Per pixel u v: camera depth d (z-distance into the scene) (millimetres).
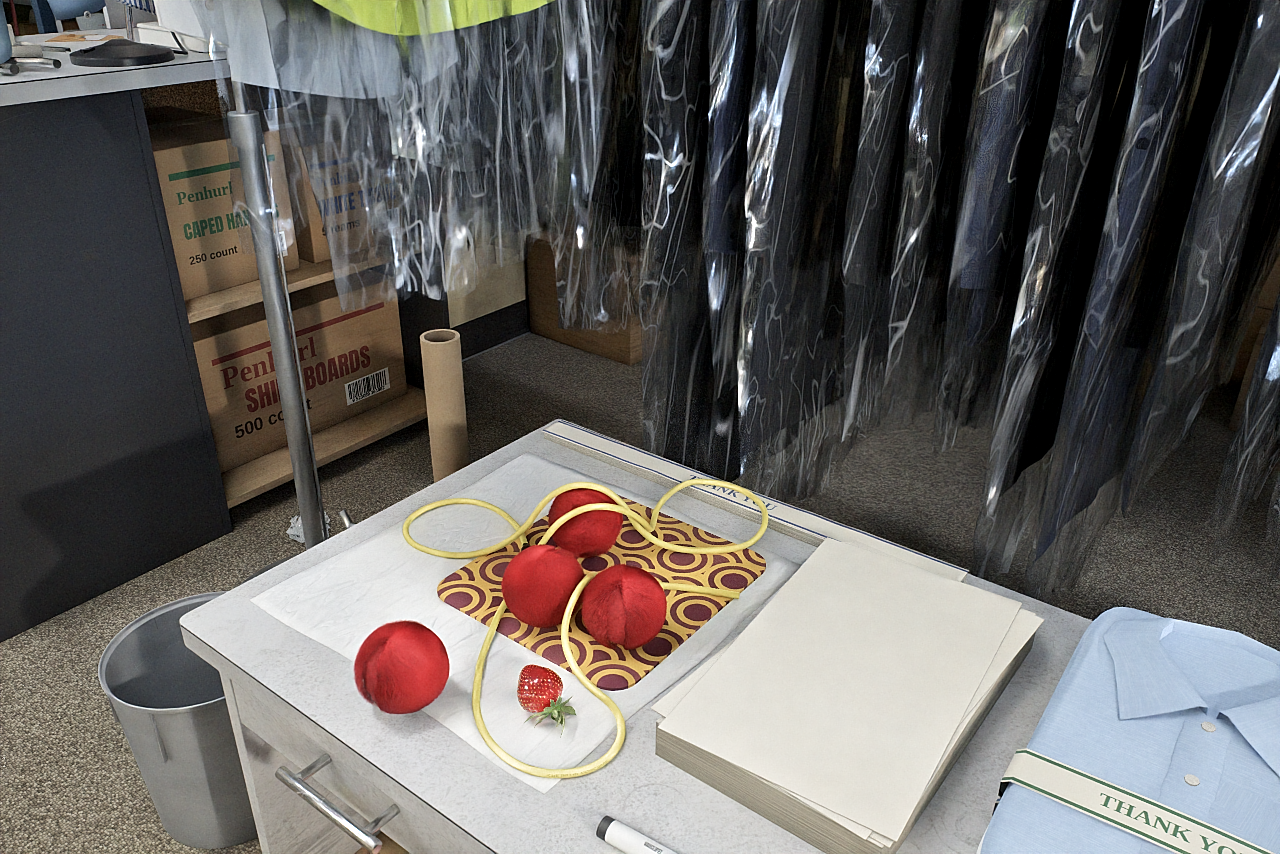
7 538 1702
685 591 1028
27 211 1579
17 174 1553
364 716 871
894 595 965
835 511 2152
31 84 1521
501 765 822
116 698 1243
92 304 1701
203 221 1887
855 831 720
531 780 809
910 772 768
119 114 1646
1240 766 756
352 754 843
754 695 841
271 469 2147
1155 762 762
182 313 1834
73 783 1470
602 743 846
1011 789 750
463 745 843
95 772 1489
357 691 899
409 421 2367
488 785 805
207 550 2000
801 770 768
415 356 2475
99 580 1858
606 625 909
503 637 966
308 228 2076
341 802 1210
